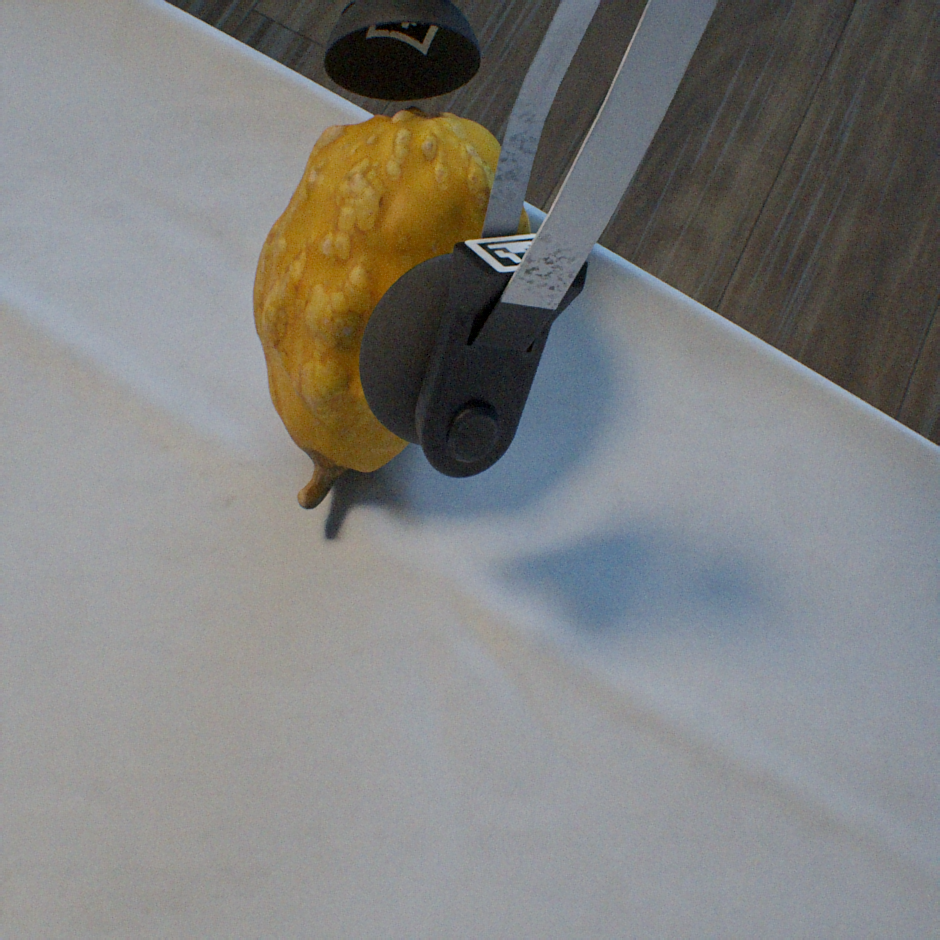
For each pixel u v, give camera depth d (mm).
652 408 422
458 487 410
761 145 1518
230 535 404
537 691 382
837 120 1535
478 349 333
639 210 1478
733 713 378
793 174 1500
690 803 368
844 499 408
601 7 1611
